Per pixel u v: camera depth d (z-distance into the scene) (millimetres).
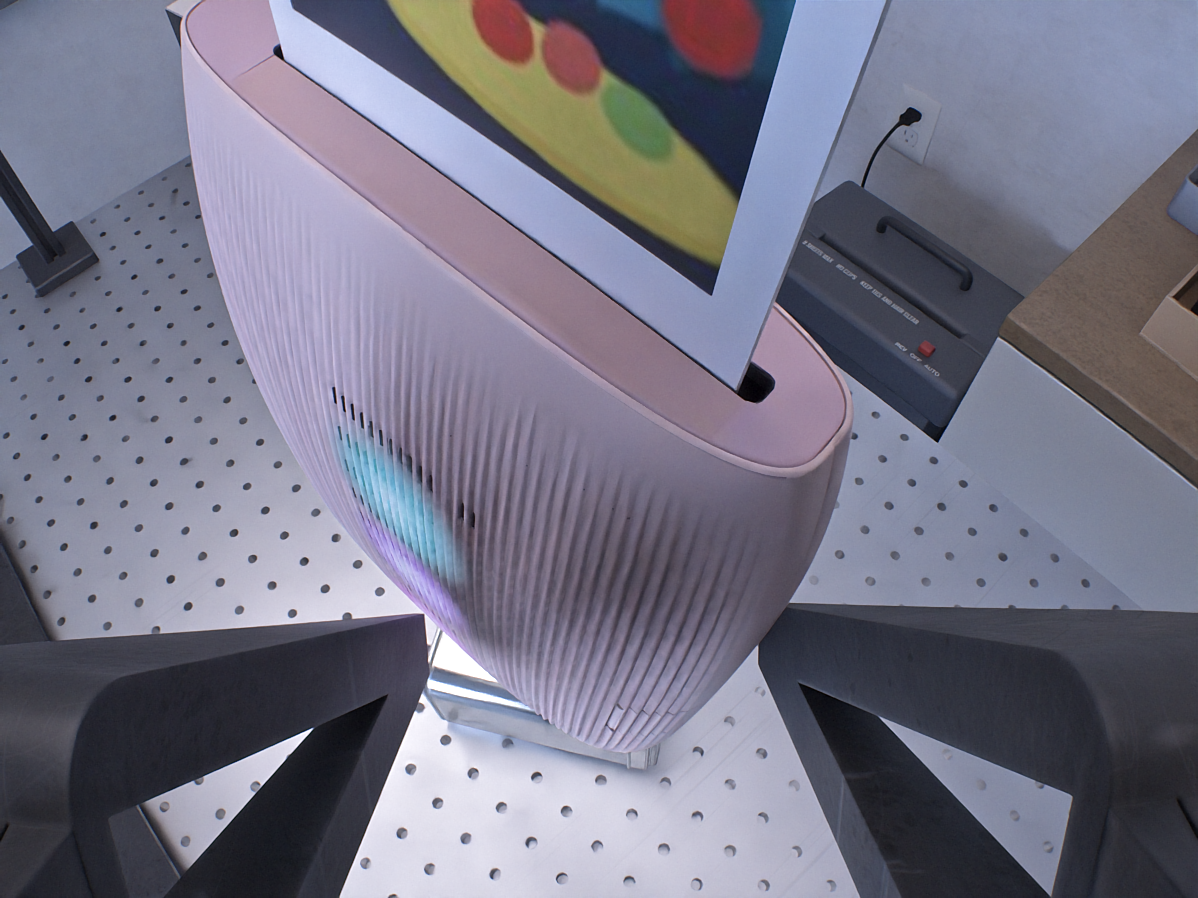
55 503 574
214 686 68
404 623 117
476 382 73
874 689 84
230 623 523
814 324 1131
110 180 984
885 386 1102
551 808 459
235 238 91
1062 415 696
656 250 59
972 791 452
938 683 70
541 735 445
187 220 722
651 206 56
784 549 69
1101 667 51
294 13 71
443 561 106
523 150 62
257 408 610
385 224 70
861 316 1066
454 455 84
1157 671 50
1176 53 859
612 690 102
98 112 917
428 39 60
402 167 72
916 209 1324
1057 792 448
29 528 563
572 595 85
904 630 77
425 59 62
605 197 59
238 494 572
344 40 68
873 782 92
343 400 95
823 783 100
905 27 1135
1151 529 682
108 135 944
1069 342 665
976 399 770
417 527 103
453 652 431
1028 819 441
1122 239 726
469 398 75
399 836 459
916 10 1104
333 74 74
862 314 1067
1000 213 1200
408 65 64
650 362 65
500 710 423
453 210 70
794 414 63
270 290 92
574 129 56
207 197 93
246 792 467
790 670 111
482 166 67
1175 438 613
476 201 71
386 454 95
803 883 432
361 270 76
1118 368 650
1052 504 765
